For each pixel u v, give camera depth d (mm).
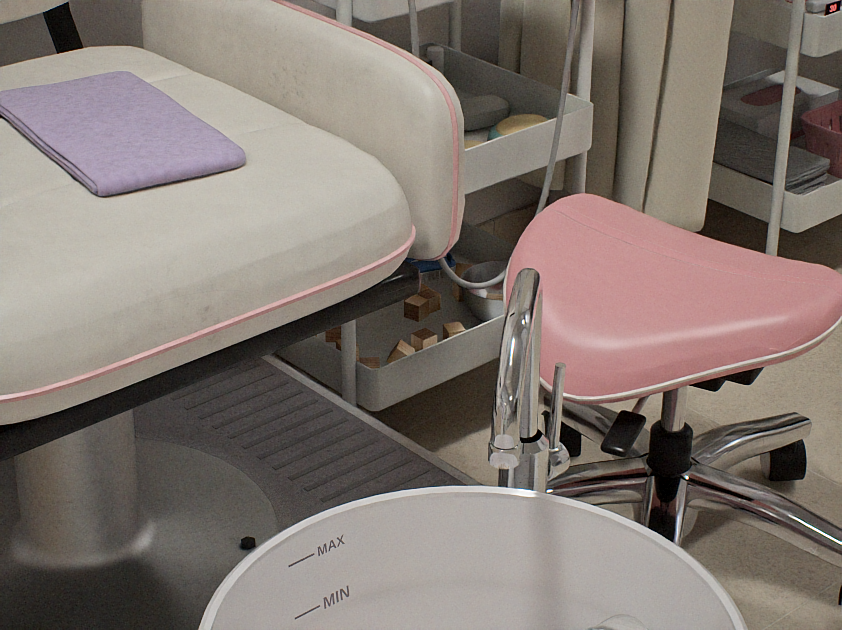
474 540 1557
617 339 1935
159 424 2064
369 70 1672
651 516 2056
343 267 1560
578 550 1534
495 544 1557
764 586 2164
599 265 2000
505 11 2624
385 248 1592
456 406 2528
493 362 2638
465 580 1570
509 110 2432
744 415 2511
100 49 1869
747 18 2671
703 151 2479
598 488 2119
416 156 1656
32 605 1745
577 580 1543
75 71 1799
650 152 2478
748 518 2093
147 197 1529
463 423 2488
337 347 2374
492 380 2592
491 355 2377
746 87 3088
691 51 2418
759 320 1916
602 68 2514
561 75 2572
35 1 1813
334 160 1614
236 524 1870
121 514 1792
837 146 2883
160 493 1914
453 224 1684
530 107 2432
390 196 1603
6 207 1511
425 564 1561
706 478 2119
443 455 2416
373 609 1559
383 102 1669
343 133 1731
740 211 3106
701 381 1934
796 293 1933
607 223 2069
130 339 1430
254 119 1692
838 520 2287
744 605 2131
